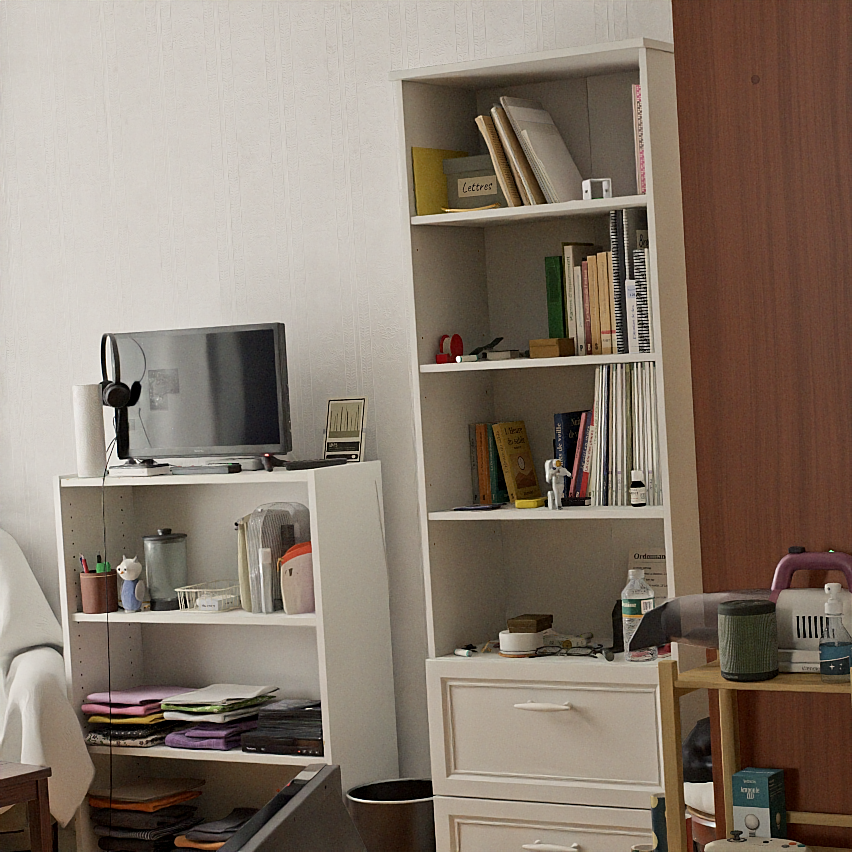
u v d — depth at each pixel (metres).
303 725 4.949
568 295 4.623
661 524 4.710
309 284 5.178
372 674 5.001
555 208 4.437
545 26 4.810
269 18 5.189
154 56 5.374
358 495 4.972
